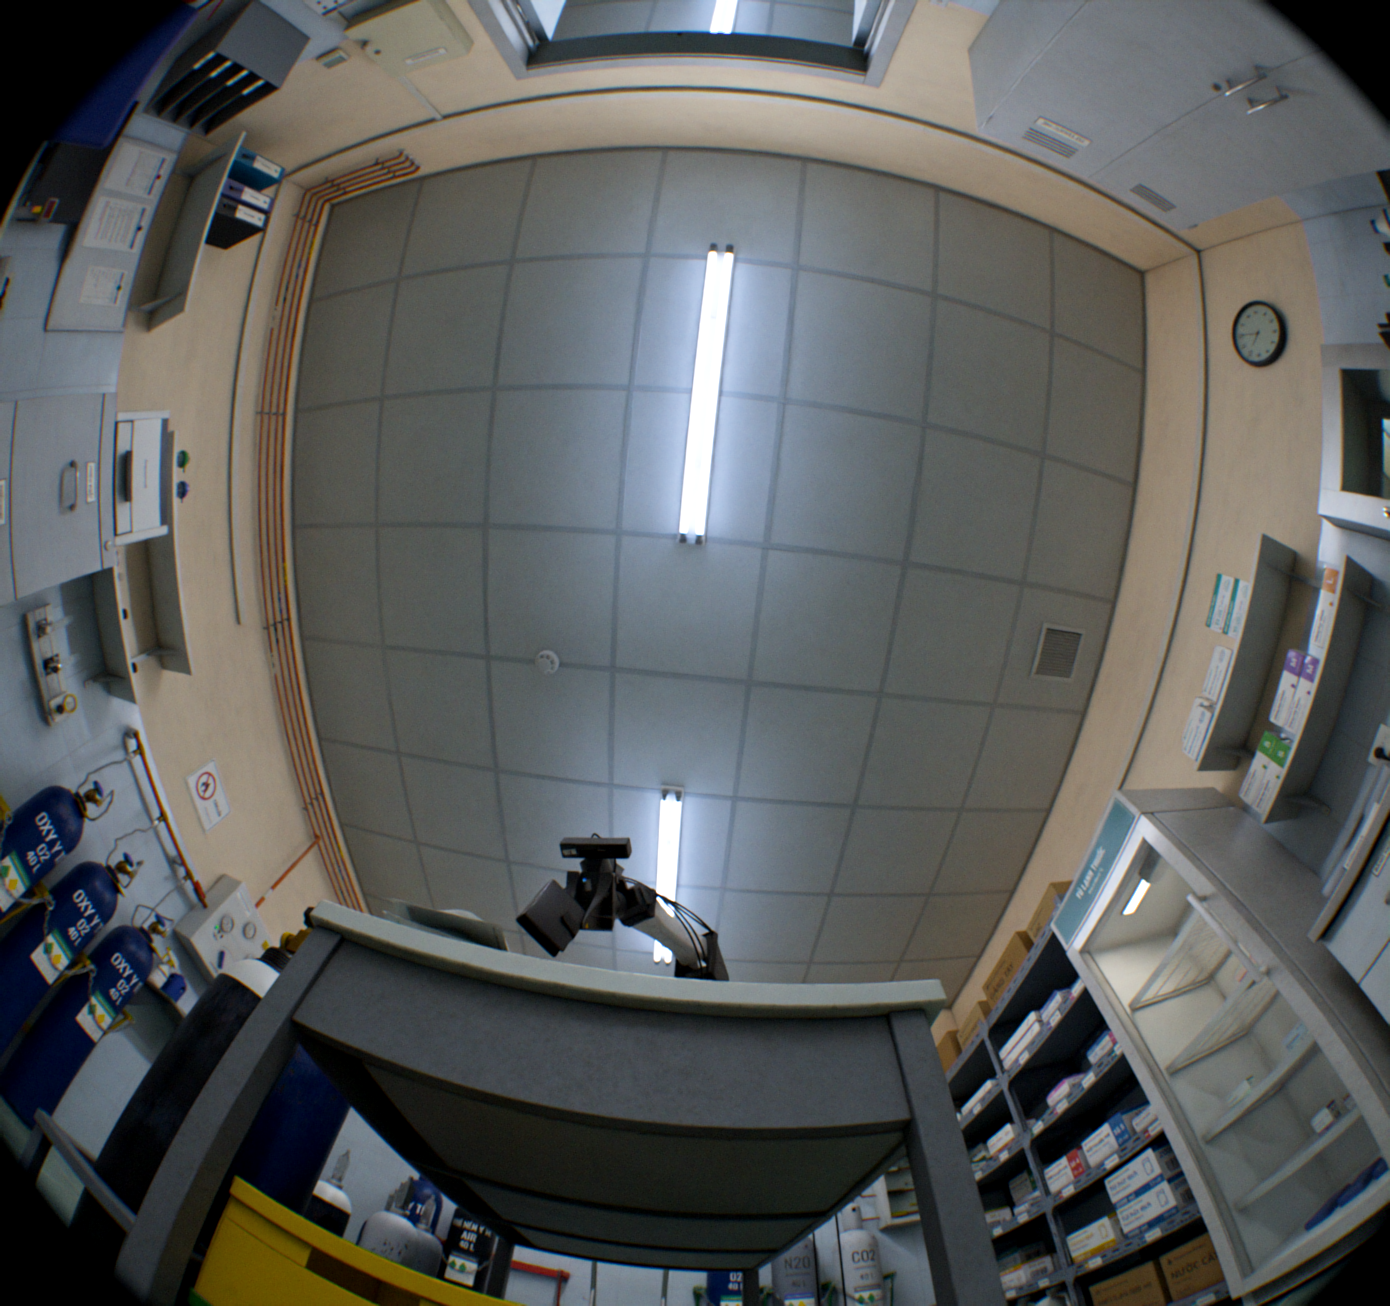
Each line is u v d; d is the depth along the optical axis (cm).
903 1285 123.9
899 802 252.8
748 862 264.9
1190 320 137.4
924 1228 23.8
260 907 184.0
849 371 188.2
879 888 272.0
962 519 207.2
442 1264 103.0
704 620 223.1
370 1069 34.5
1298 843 95.9
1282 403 99.8
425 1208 61.2
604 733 240.8
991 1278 16.3
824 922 280.0
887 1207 166.0
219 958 135.9
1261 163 31.6
